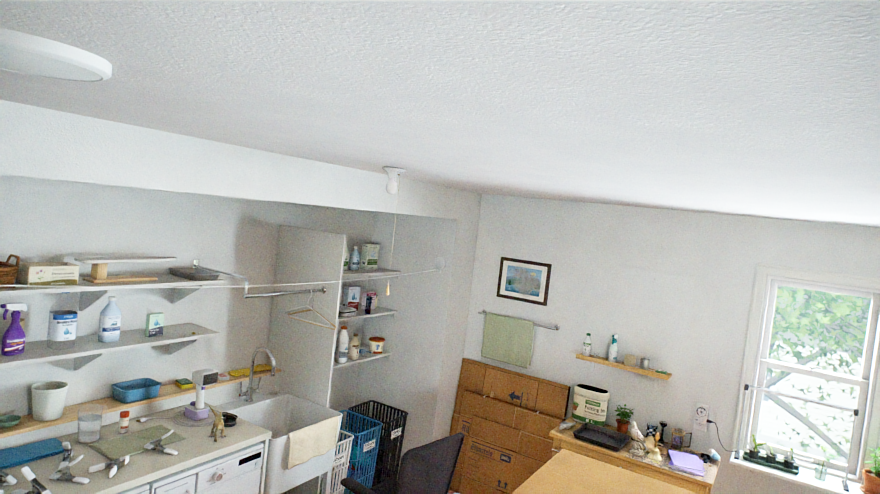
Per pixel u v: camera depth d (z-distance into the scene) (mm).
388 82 894
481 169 2301
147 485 2380
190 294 3114
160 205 3066
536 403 4163
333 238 3526
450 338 4360
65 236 2681
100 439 2628
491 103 966
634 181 2075
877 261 3172
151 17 685
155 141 2182
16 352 2395
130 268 2967
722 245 3592
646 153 1344
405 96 990
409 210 3688
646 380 3818
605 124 1039
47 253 2625
